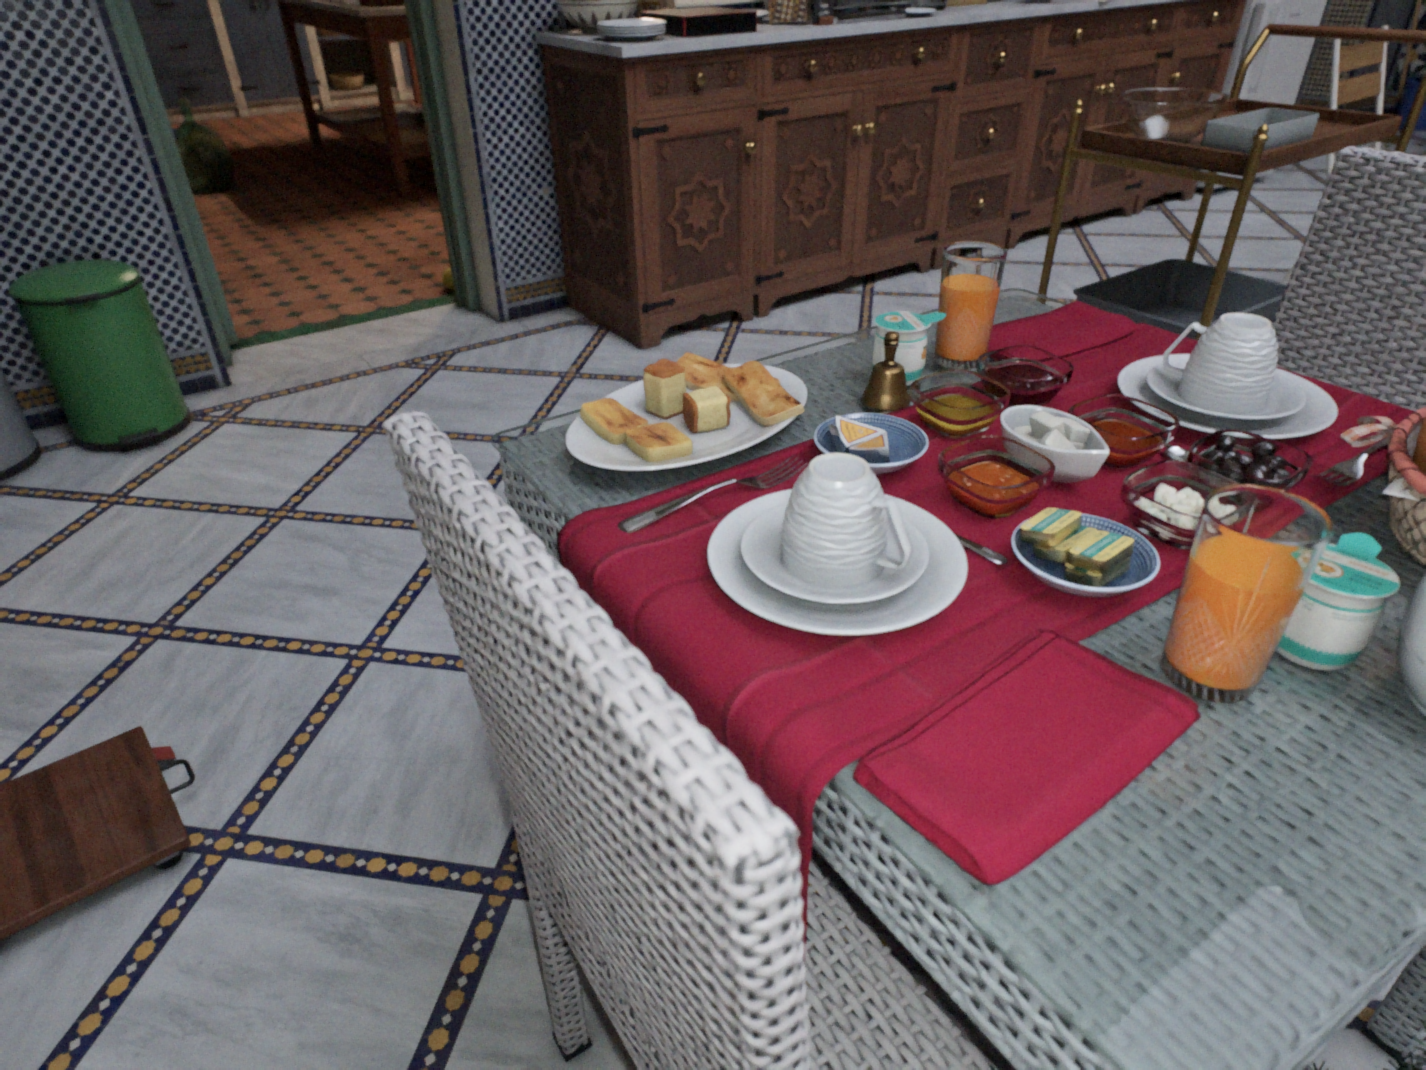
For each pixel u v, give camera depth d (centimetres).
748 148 295.2
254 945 129.3
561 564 82.3
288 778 154.5
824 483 67.1
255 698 170.8
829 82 305.0
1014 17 336.3
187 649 182.9
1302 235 404.2
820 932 80.4
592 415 92.0
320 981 124.7
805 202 321.6
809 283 339.0
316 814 148.1
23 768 157.7
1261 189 472.4
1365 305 139.7
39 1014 122.0
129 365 245.1
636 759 42.8
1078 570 69.9
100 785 145.5
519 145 308.0
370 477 239.4
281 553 210.6
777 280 329.5
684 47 267.9
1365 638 61.5
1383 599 60.3
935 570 71.8
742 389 97.6
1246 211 438.5
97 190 248.8
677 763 39.3
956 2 350.6
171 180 270.9
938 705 60.5
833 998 75.2
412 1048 117.1
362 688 172.5
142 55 267.5
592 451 88.4
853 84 310.9
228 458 249.2
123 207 253.6
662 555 75.8
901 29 309.6
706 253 307.6
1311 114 199.1
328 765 156.8
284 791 152.2
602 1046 116.8
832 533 67.6
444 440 64.3
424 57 298.7
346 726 164.4
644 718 41.4
